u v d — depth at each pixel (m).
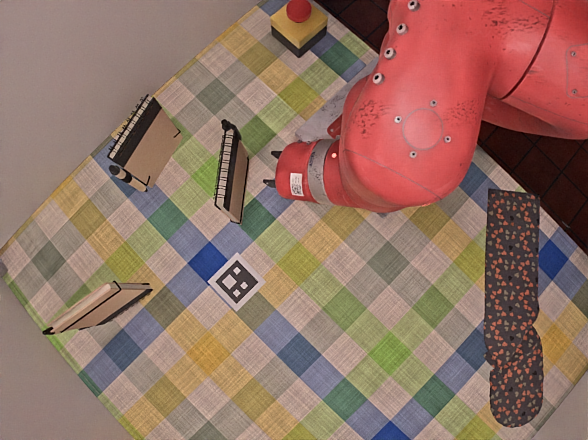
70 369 0.628
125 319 0.648
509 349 0.623
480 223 0.674
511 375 0.633
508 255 0.663
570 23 0.206
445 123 0.217
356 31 1.722
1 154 0.517
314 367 0.638
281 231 0.671
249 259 0.664
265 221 0.673
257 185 0.683
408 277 0.660
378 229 0.672
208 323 0.648
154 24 0.575
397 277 0.660
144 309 0.651
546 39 0.210
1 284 0.639
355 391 0.632
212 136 0.696
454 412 0.626
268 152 0.691
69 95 0.547
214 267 0.662
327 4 1.741
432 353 0.641
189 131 0.697
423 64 0.215
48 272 0.659
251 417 0.625
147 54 0.615
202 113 0.702
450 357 0.640
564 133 0.274
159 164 0.663
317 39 0.711
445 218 0.675
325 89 0.709
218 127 0.698
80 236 0.669
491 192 0.680
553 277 0.660
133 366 0.636
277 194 0.680
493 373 0.634
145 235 0.669
